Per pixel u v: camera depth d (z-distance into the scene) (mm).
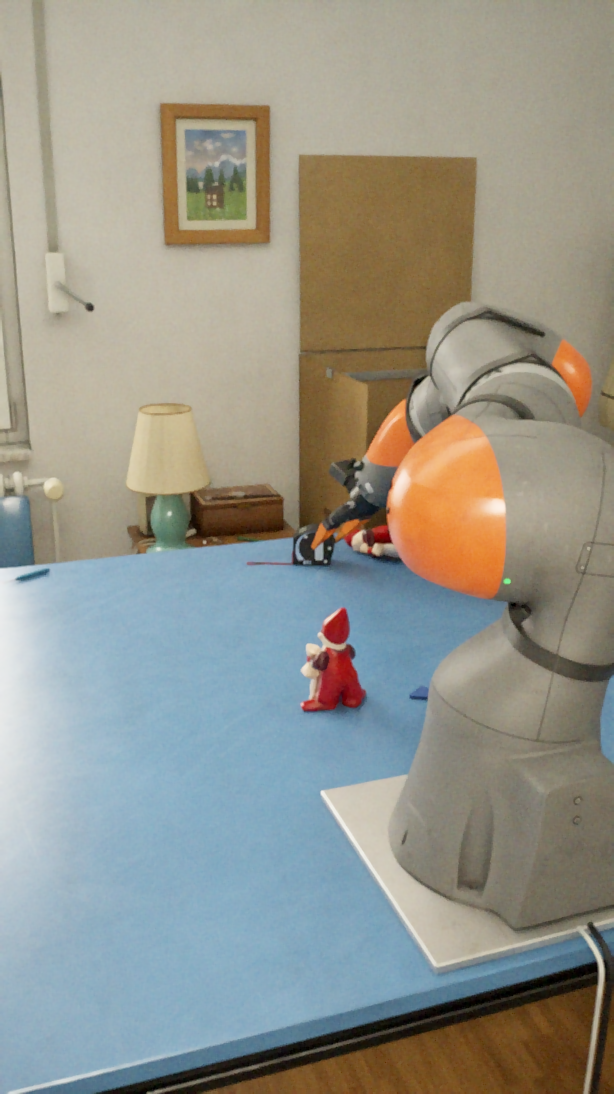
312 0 2492
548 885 932
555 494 876
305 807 1154
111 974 903
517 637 952
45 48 2346
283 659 1523
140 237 2544
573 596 908
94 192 2478
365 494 1749
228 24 2451
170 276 2596
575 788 906
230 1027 845
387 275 2735
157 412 2469
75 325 2562
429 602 1736
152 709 1374
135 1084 828
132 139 2466
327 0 2502
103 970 908
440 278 2784
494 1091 1675
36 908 987
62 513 2701
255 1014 859
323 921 971
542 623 939
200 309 2646
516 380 1086
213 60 2466
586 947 937
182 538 2493
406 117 2653
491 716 951
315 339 2727
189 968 911
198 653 1542
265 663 1510
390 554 1921
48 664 1505
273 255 2660
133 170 2490
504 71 2694
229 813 1143
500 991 945
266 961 920
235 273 2644
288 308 2716
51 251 2482
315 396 2633
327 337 2735
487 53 2665
